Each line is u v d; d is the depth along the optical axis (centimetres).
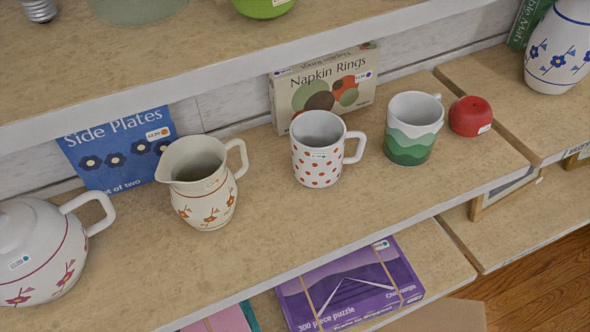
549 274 172.2
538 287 168.9
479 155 70.5
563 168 111.3
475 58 87.1
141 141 62.9
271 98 70.5
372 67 72.8
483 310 114.2
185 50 36.9
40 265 50.2
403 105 69.0
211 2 42.0
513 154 70.4
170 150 57.7
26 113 32.4
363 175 68.7
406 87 82.2
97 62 36.3
